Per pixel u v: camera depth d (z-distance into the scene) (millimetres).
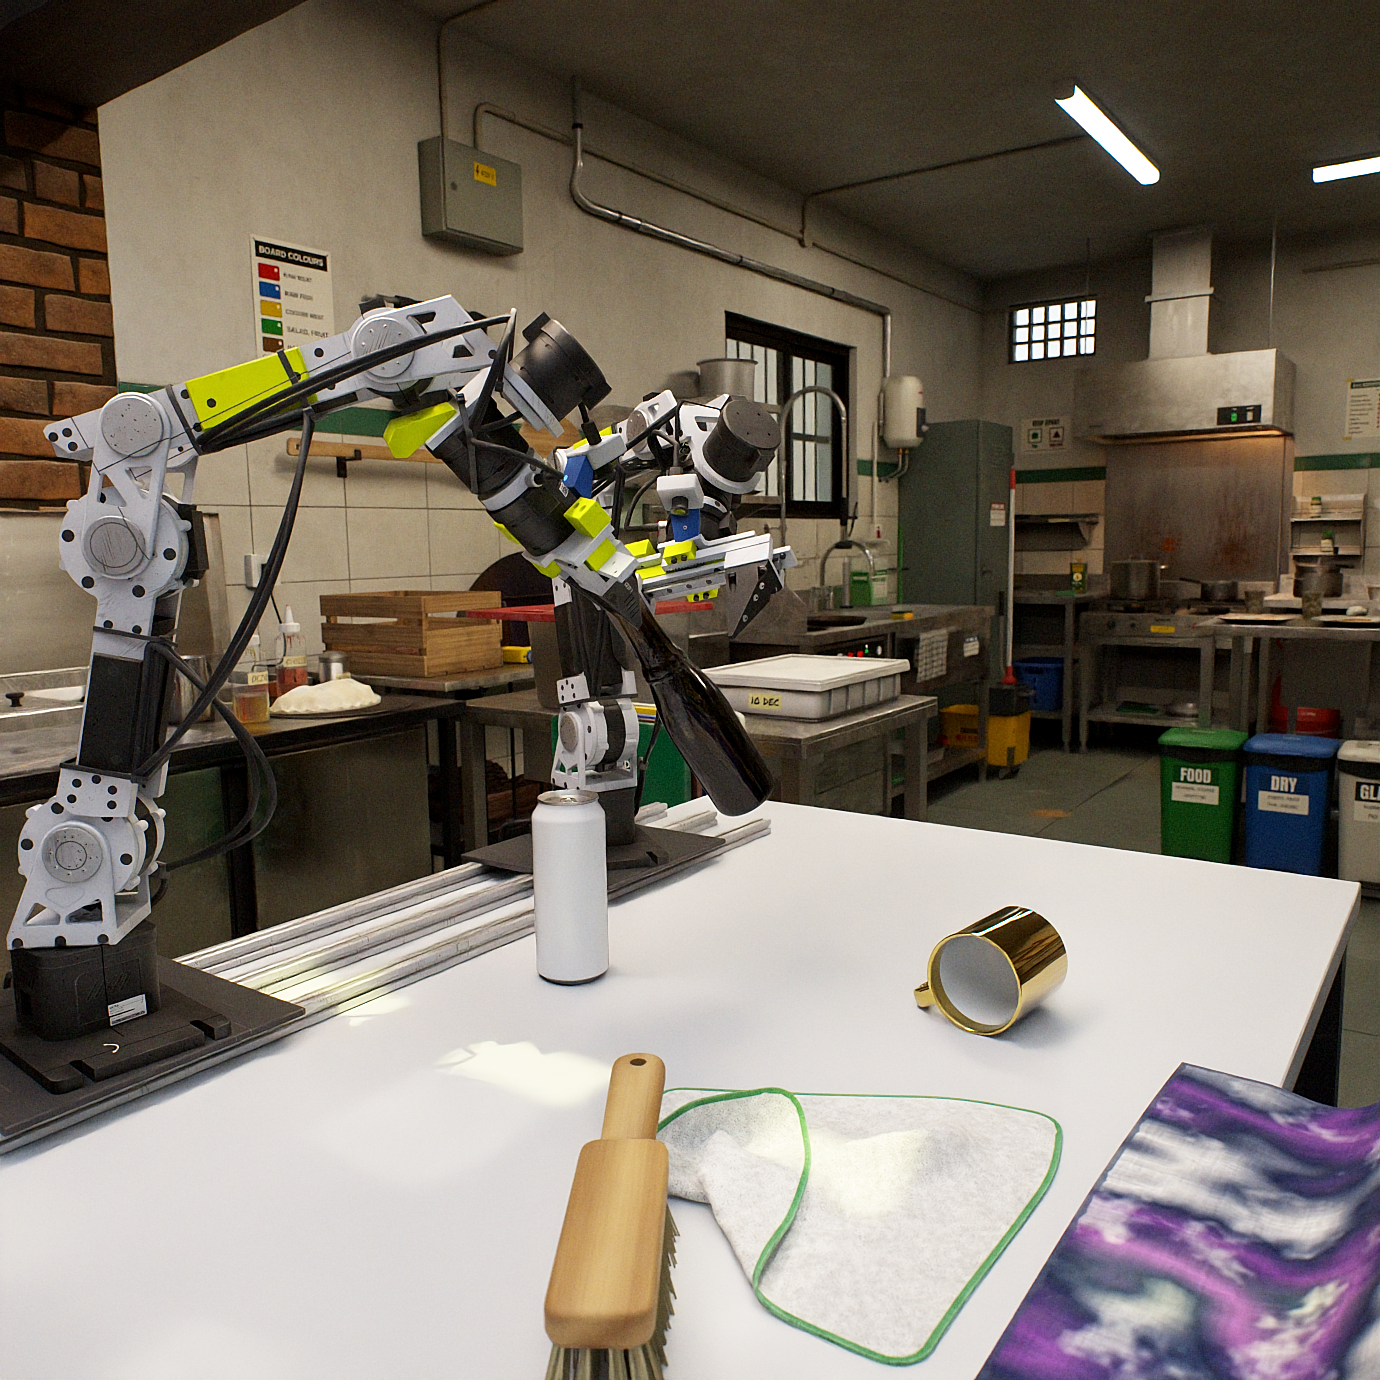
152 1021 864
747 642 4219
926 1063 853
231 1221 668
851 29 3476
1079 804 5127
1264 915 1168
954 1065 849
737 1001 973
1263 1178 693
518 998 988
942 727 5791
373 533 3289
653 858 1308
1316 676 4610
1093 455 6705
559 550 876
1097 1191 679
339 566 3199
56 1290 608
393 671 2717
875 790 4609
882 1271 609
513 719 2415
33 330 2514
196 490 2836
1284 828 3849
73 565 812
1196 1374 532
